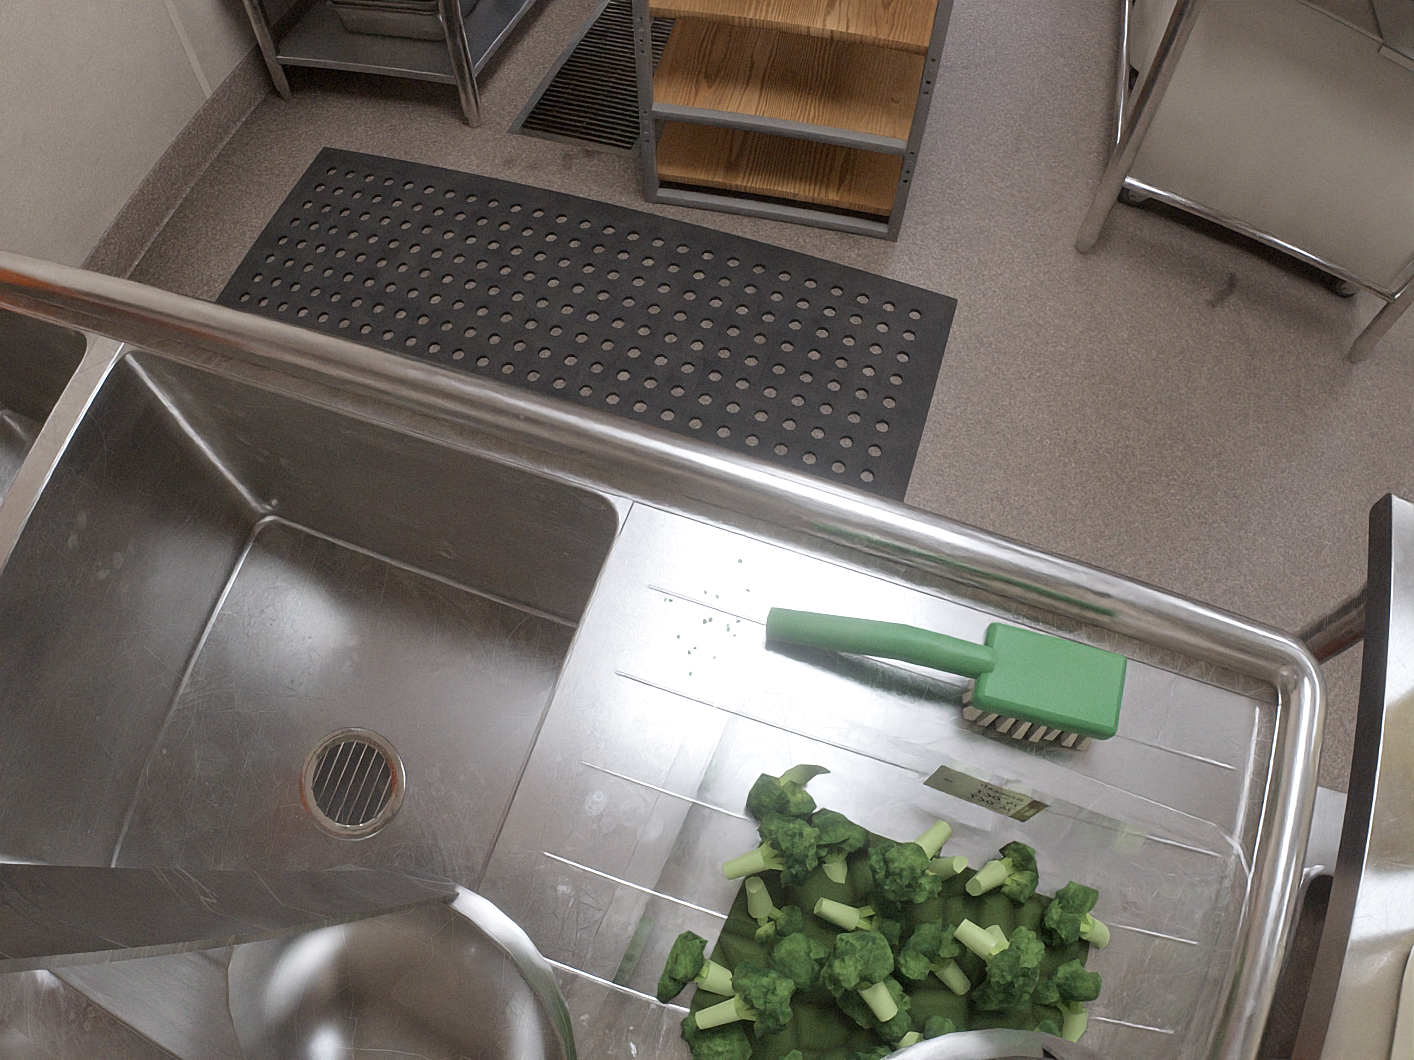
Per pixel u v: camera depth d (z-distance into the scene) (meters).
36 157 1.431
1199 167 1.699
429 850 0.874
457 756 0.911
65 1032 0.495
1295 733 0.562
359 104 2.016
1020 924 0.540
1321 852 1.152
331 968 0.216
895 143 1.621
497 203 1.882
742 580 0.633
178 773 0.892
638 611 0.624
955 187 1.917
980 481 1.648
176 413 0.796
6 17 1.205
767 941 0.536
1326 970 0.512
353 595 0.973
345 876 0.156
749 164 1.843
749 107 1.651
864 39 1.441
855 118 1.646
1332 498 1.651
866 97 1.670
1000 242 1.860
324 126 1.989
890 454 1.656
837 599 0.628
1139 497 1.642
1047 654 0.565
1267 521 1.628
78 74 1.444
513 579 0.904
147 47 1.600
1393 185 1.481
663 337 1.742
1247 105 1.509
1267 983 0.494
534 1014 0.212
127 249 1.801
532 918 0.547
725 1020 0.480
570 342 1.736
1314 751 0.553
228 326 0.671
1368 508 1.644
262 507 0.984
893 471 1.643
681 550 0.640
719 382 1.706
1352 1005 0.483
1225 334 1.792
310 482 0.855
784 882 0.506
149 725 0.886
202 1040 0.556
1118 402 1.718
